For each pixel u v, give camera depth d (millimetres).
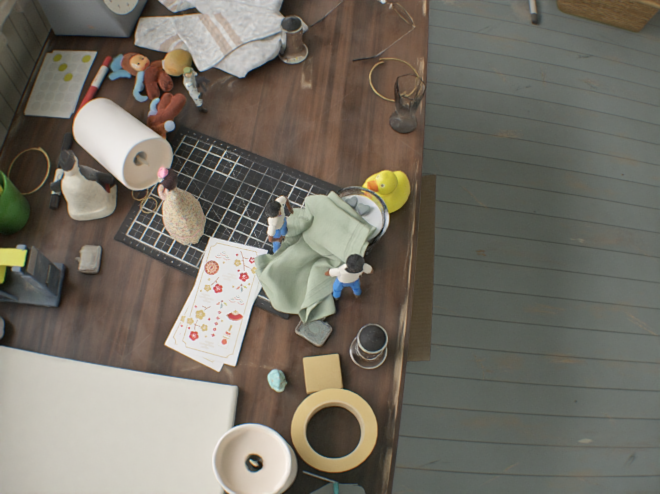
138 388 842
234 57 1024
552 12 2054
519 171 1813
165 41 1053
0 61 1030
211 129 1010
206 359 875
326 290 898
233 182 971
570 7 2009
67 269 925
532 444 1530
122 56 1071
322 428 842
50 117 1027
